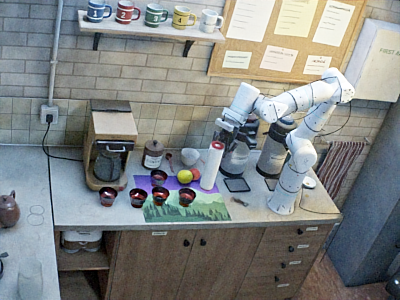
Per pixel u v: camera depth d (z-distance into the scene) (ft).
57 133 9.217
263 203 9.389
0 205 7.268
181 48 8.876
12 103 8.603
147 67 8.931
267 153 9.807
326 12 9.088
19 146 9.106
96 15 7.581
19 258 7.099
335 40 9.513
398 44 9.373
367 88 9.840
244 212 9.070
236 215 8.959
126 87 9.062
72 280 10.015
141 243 8.722
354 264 12.007
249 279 10.167
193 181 9.445
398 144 10.693
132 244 8.682
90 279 10.150
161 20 8.059
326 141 10.787
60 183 8.588
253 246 9.549
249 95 8.095
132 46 8.612
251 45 9.135
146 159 9.320
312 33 9.297
